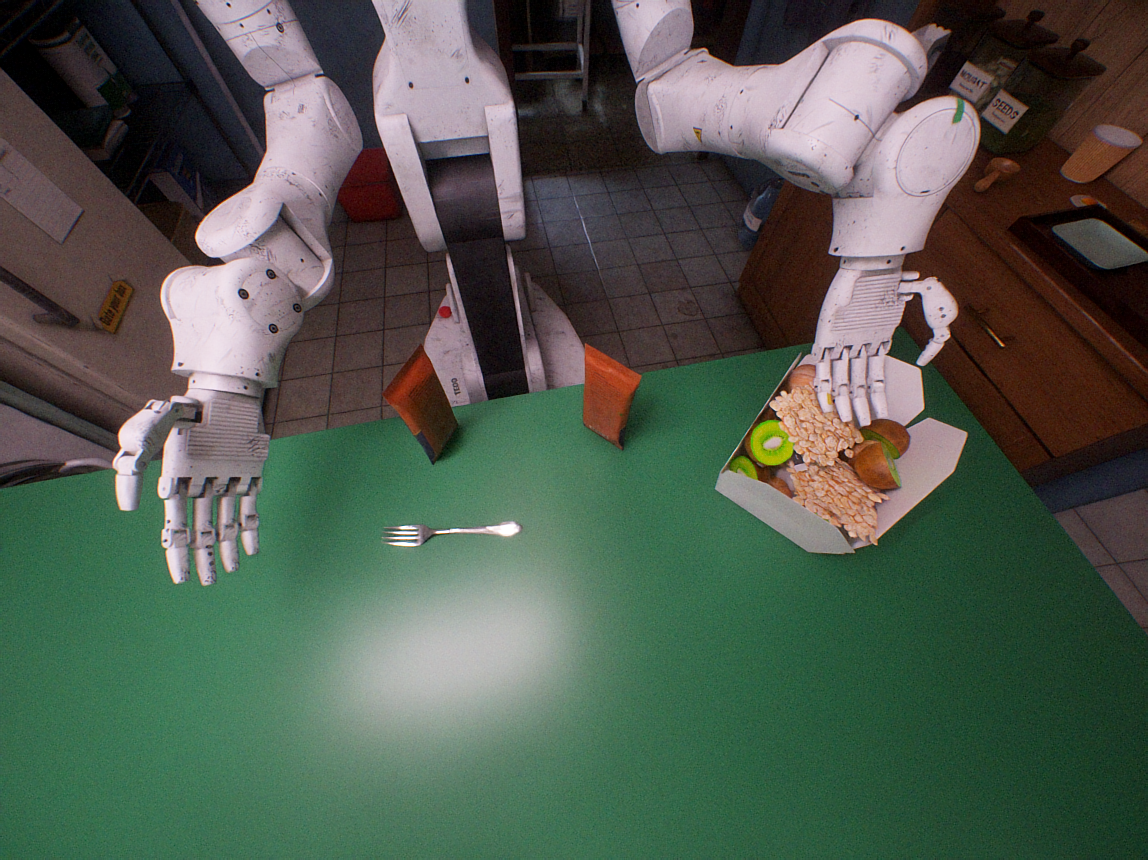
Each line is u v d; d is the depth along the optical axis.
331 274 0.448
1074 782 0.430
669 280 1.864
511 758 0.436
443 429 0.551
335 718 0.451
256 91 1.707
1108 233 0.769
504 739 0.444
